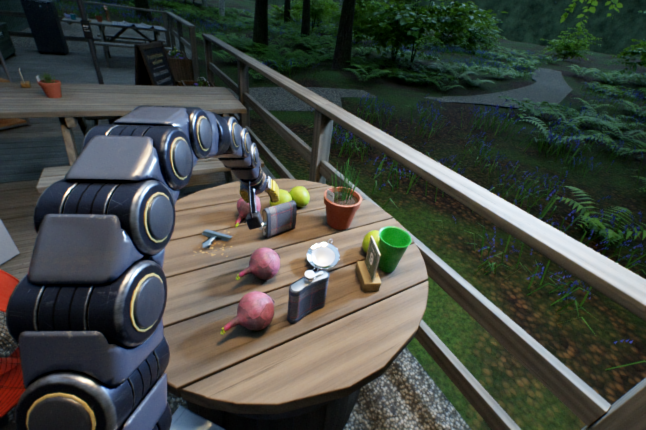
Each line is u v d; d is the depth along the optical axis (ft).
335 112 5.441
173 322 1.931
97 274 0.562
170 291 2.119
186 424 1.929
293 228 2.932
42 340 0.543
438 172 3.738
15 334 0.548
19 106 5.928
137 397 0.631
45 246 0.568
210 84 13.751
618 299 2.310
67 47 21.451
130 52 24.960
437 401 4.645
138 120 0.772
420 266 2.719
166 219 0.692
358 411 4.370
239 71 9.918
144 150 0.682
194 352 1.781
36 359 0.548
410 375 4.935
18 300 0.547
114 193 0.612
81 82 16.018
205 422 1.952
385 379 4.822
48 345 0.545
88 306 0.556
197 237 2.631
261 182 1.909
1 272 3.372
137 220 0.606
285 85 6.874
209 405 1.626
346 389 1.745
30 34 20.660
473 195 3.322
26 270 5.607
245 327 1.965
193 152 0.891
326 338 1.979
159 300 0.662
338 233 2.965
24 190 7.603
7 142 9.527
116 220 0.589
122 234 0.590
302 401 1.669
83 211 0.593
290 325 2.024
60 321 0.546
